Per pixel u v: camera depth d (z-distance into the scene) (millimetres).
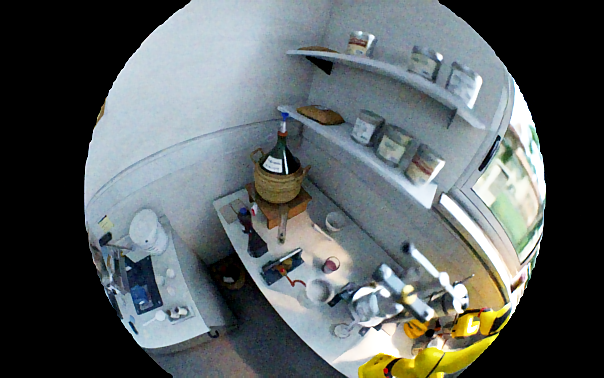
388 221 866
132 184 408
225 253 1460
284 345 992
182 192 738
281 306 606
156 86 296
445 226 559
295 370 805
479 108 296
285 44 563
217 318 636
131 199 453
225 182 954
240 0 211
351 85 693
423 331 504
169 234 665
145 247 449
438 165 415
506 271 276
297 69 732
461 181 506
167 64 265
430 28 237
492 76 154
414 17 243
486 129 308
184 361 447
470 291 490
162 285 453
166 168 548
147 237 443
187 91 437
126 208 435
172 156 543
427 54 256
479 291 408
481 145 374
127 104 210
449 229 545
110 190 280
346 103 769
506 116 206
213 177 859
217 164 826
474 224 456
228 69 501
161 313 343
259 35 447
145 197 536
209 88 507
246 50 478
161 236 558
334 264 771
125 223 449
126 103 201
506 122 219
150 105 329
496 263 311
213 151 713
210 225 1078
